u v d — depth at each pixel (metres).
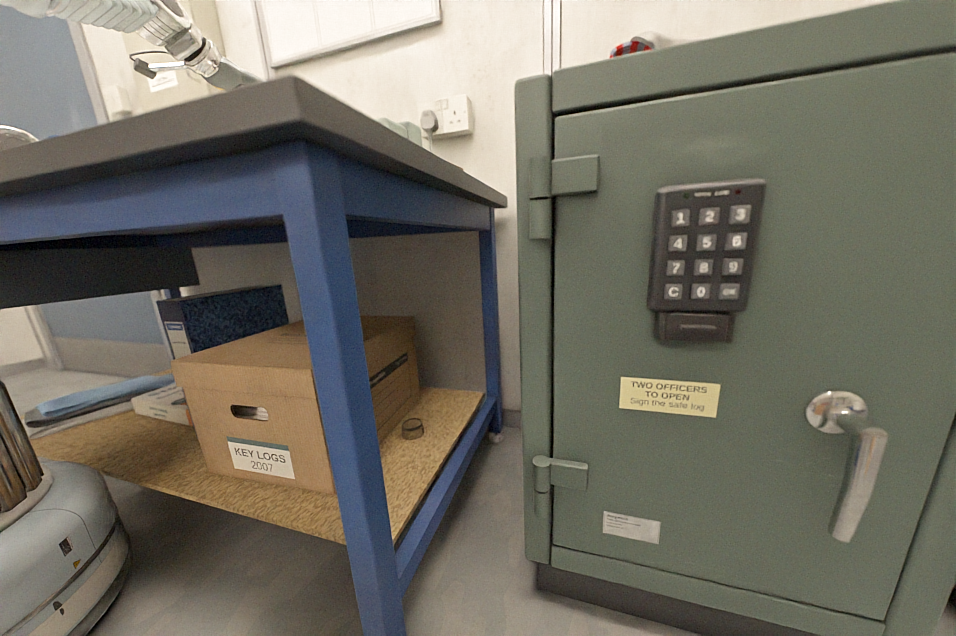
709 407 0.382
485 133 0.871
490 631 0.513
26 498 0.505
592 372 0.414
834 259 0.314
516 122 0.370
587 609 0.537
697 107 0.317
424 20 0.831
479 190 0.632
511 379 1.030
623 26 0.727
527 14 0.776
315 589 0.590
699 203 0.316
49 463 0.624
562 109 0.352
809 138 0.298
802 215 0.313
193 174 0.318
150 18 0.474
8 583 0.432
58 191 0.389
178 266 0.959
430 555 0.644
